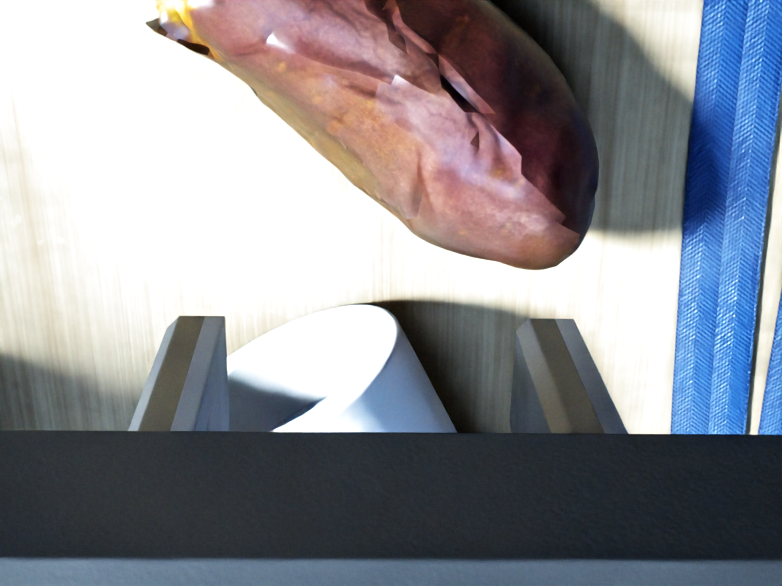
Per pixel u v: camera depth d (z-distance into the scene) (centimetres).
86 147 42.5
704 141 39.1
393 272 43.1
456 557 11.8
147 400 16.8
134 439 13.5
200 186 42.6
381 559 11.8
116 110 41.7
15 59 41.4
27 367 47.1
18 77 41.7
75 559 11.7
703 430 43.9
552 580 11.7
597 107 39.3
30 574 11.6
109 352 46.3
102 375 46.8
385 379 38.1
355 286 43.5
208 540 12.0
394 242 42.5
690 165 39.6
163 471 13.0
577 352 18.6
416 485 12.8
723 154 39.2
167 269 44.3
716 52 37.8
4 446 13.3
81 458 13.1
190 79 40.9
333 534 12.1
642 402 44.0
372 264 43.0
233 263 43.8
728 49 37.7
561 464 13.2
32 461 13.1
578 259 41.8
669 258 41.4
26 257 44.9
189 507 12.4
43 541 11.9
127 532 12.0
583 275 42.1
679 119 39.1
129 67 41.0
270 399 44.1
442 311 43.5
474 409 45.2
